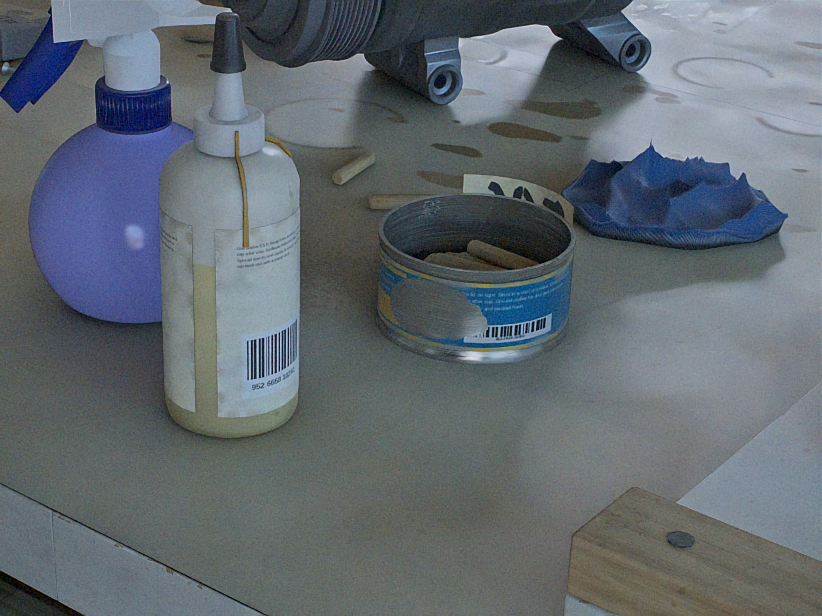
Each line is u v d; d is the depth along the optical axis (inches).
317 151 38.60
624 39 43.77
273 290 26.48
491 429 27.98
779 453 26.23
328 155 38.41
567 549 25.01
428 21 39.64
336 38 38.59
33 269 32.70
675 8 49.46
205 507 25.66
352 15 38.25
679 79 43.89
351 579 24.17
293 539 25.00
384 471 26.73
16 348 29.88
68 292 30.17
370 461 26.98
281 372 27.24
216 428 27.24
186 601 24.20
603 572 22.28
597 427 28.16
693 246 34.48
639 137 40.09
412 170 37.79
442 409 28.50
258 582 24.03
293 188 26.23
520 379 29.51
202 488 26.12
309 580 24.12
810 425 27.02
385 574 24.30
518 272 29.25
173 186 25.87
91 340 30.24
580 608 22.74
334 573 24.28
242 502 25.82
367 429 27.85
